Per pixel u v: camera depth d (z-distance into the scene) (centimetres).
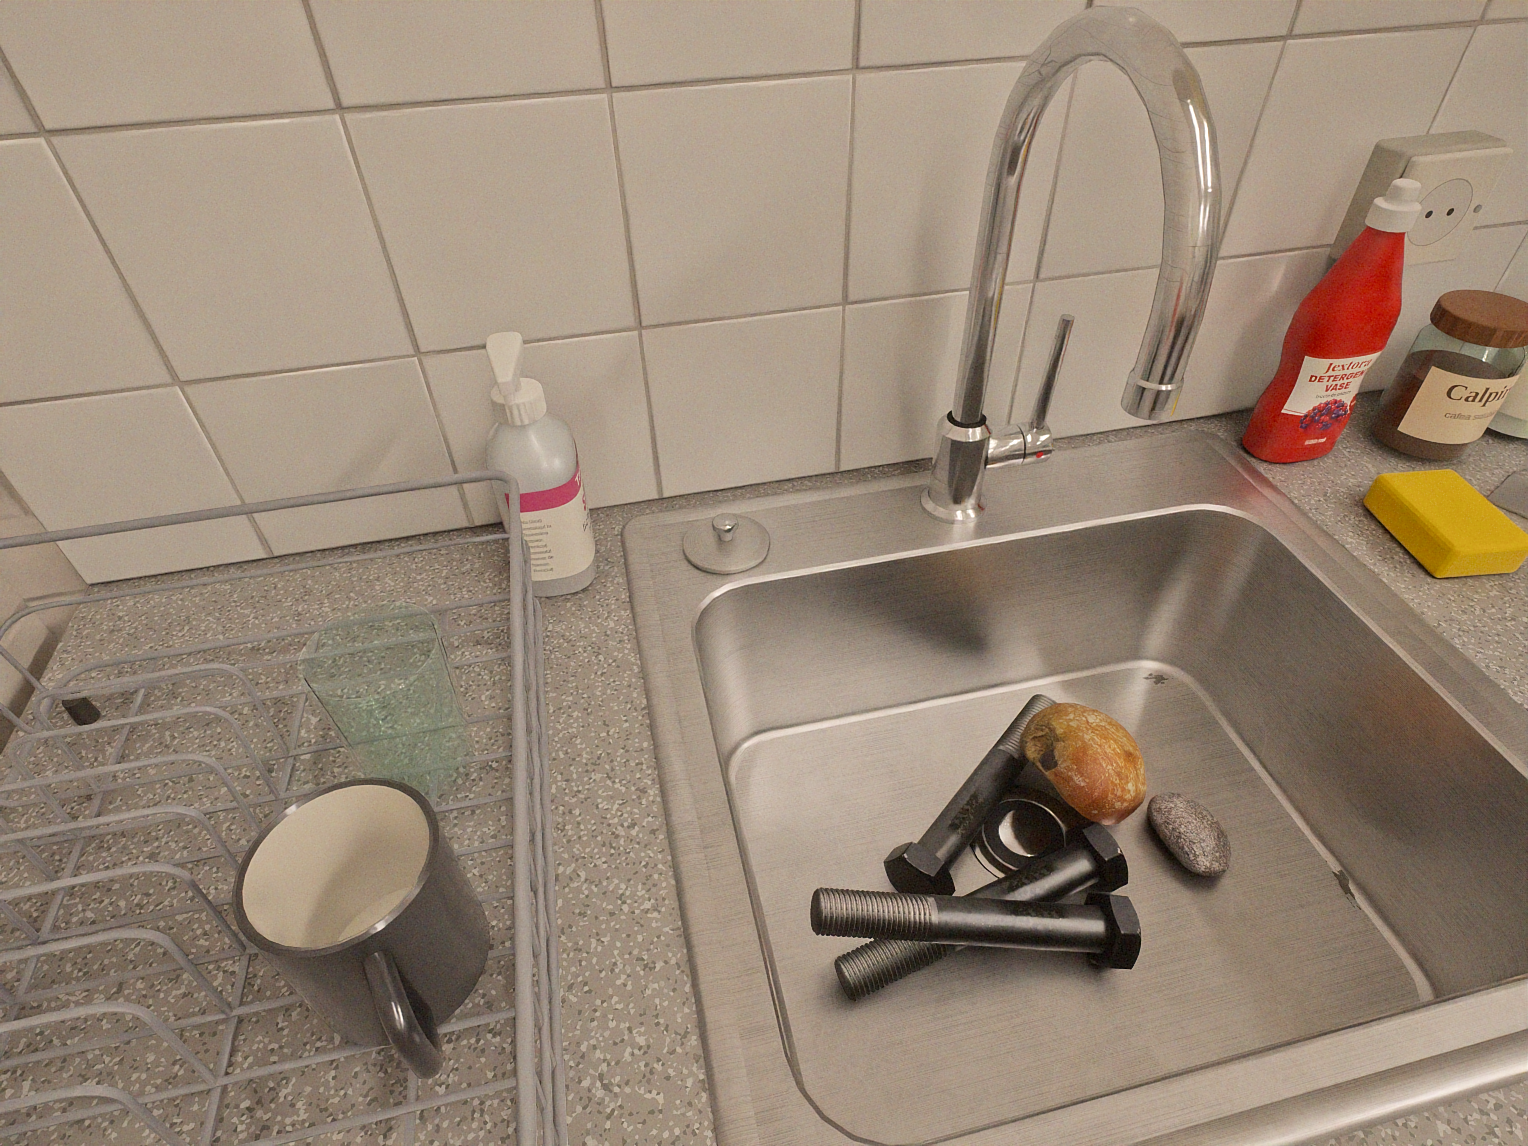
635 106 52.4
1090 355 72.3
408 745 54.2
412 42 47.8
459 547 68.3
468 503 68.2
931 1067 55.6
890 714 76.6
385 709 56.3
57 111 46.3
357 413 61.3
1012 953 60.9
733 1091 39.1
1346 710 63.0
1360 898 63.2
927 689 76.6
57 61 45.0
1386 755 60.1
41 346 53.8
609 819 50.0
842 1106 54.0
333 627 58.8
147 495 61.8
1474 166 63.9
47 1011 42.6
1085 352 72.0
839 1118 53.5
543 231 56.0
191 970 37.6
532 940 35.8
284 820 36.8
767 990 42.5
